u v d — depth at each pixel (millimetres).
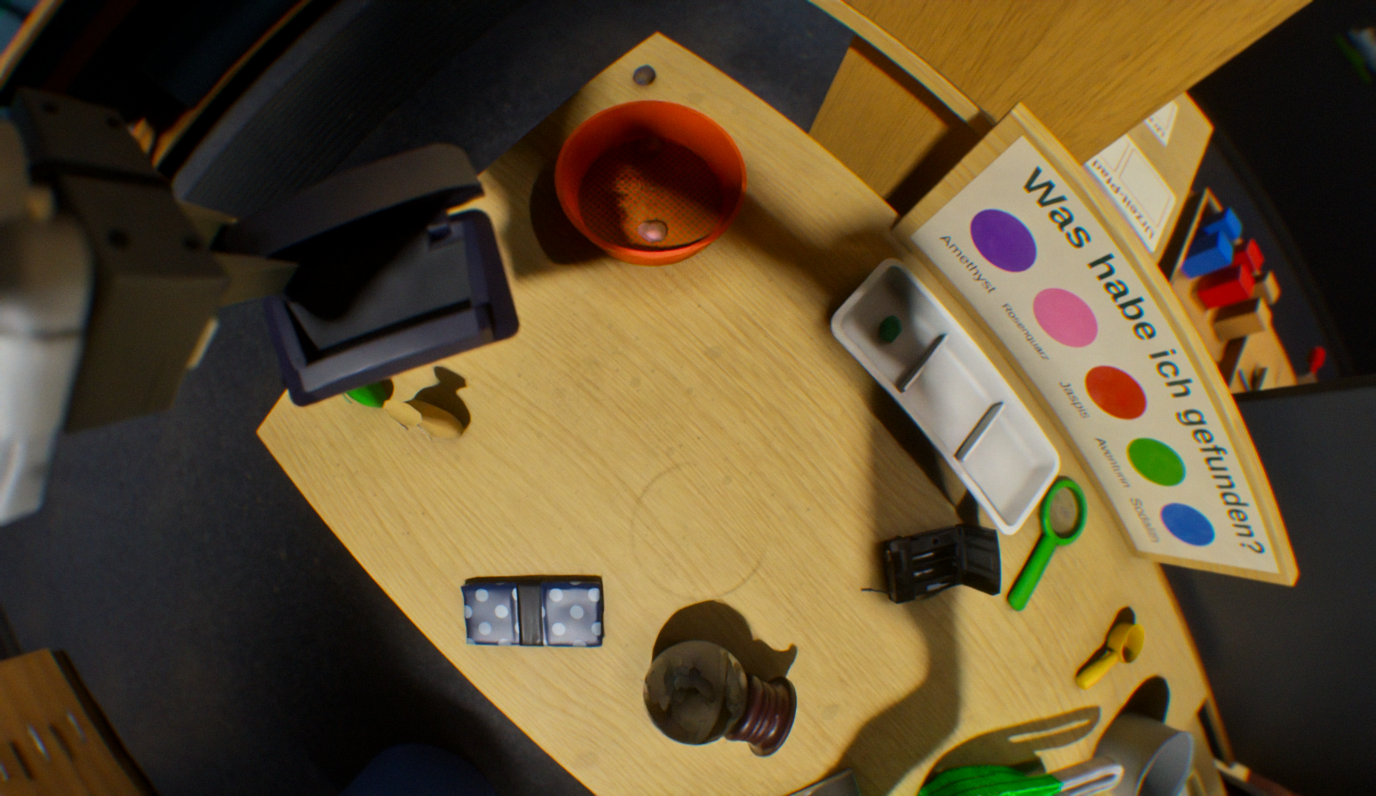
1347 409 137
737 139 478
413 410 427
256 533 1324
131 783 1325
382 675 1292
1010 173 281
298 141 1298
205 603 1352
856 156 527
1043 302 348
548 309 500
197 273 113
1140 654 434
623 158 486
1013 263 349
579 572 501
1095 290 285
